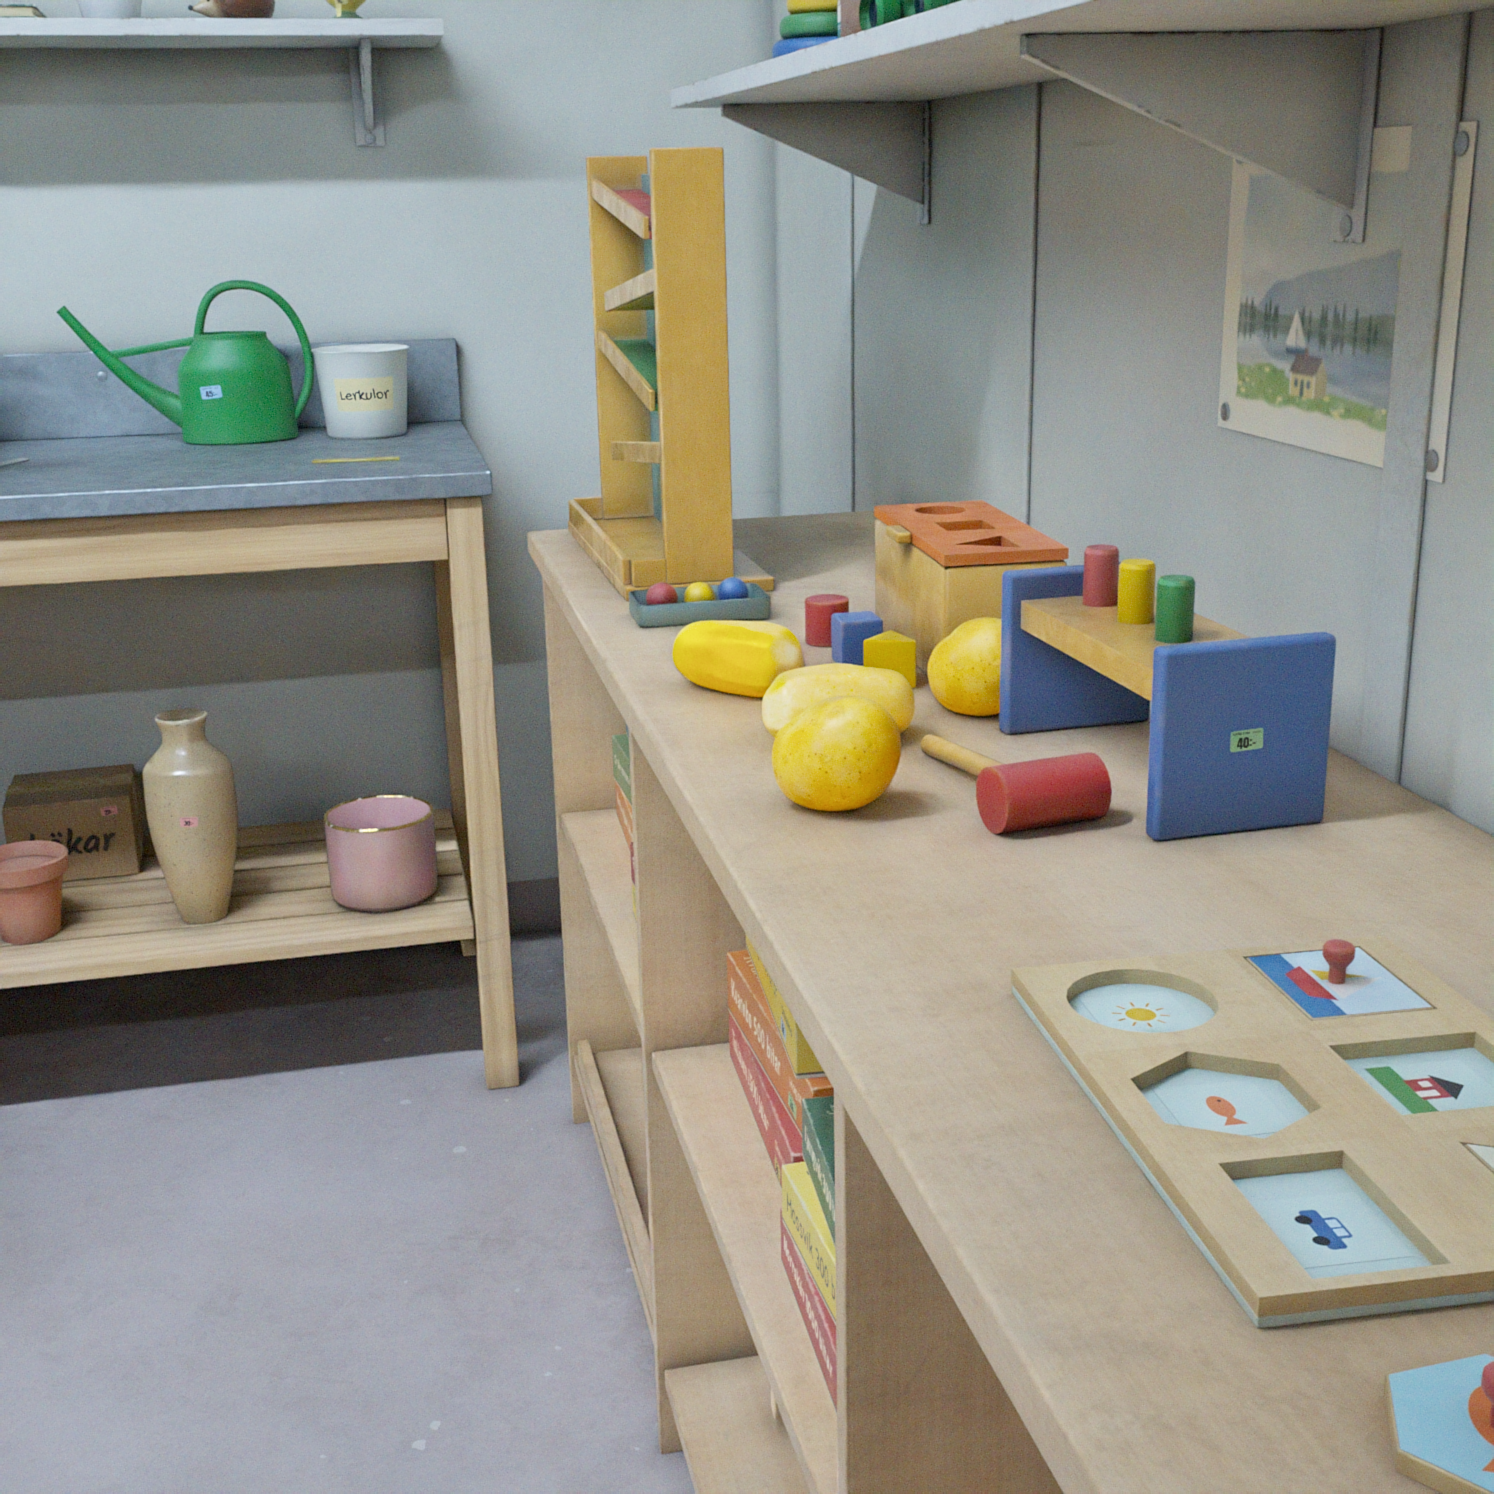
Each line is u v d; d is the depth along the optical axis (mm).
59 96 2498
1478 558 1097
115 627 2712
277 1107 2435
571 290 2715
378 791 2869
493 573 2810
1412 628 1169
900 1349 958
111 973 2316
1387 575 1185
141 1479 1738
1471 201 1076
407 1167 2277
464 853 2863
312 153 2586
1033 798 1104
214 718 2782
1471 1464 556
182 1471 1748
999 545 1477
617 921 1909
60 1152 2336
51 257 2553
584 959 2308
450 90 2602
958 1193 724
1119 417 1585
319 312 2648
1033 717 1318
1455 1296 645
